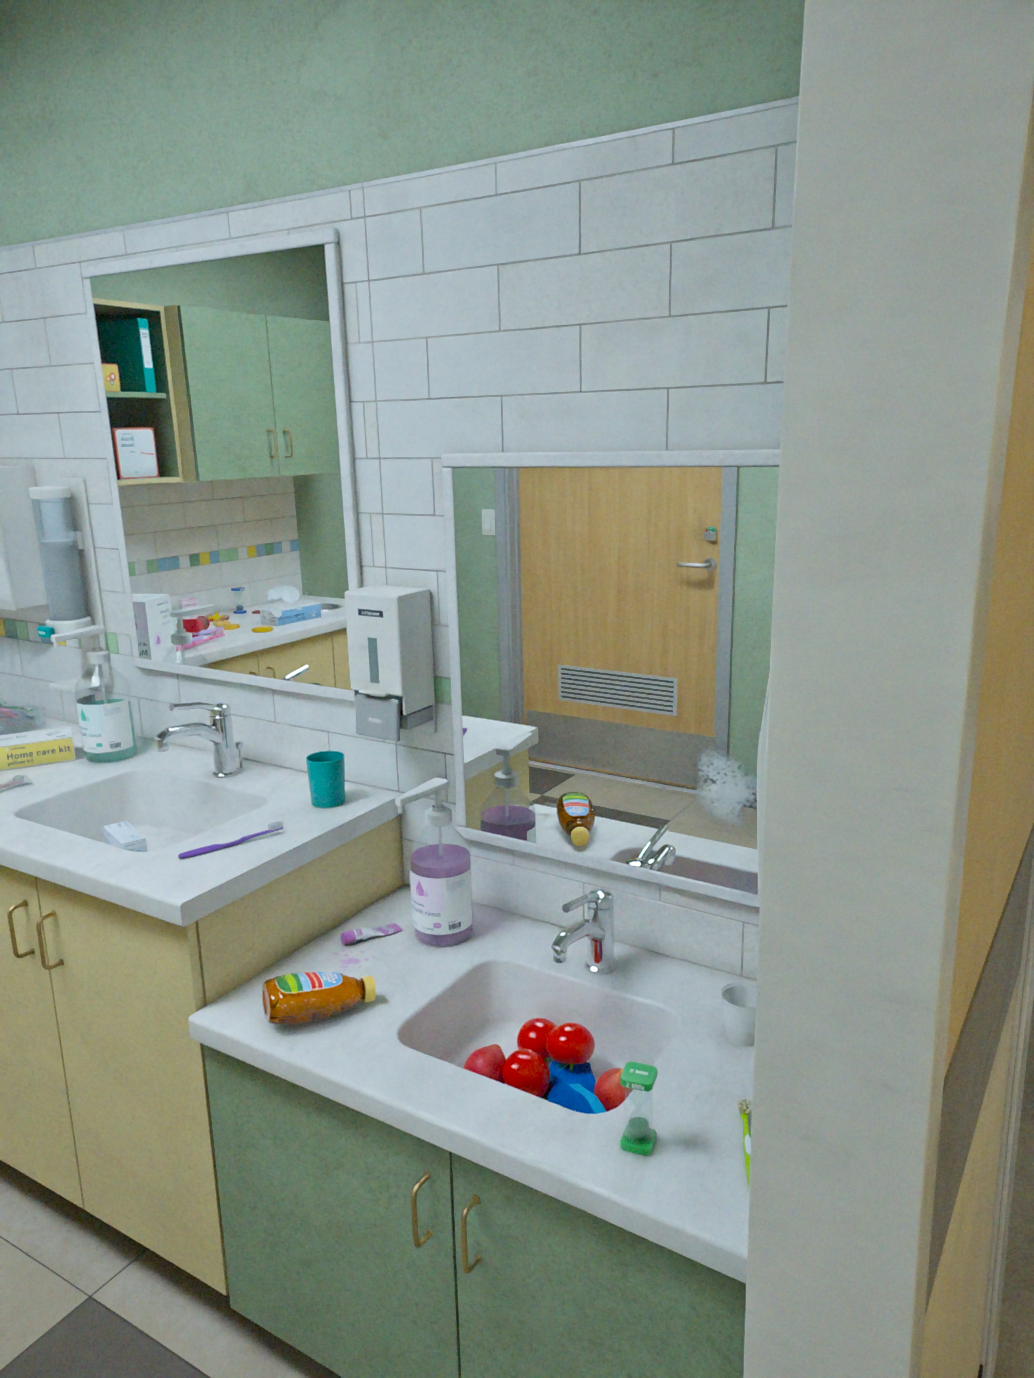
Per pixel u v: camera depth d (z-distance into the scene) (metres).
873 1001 0.749
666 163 1.445
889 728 0.695
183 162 1.937
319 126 1.753
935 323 0.624
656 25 1.418
